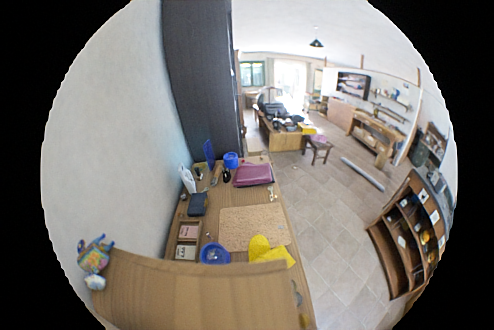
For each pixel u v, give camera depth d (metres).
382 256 0.671
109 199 0.173
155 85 0.330
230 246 0.339
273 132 1.846
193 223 0.397
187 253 0.313
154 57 0.273
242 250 0.329
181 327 0.052
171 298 0.075
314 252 0.981
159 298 0.071
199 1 0.159
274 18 1.155
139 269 0.091
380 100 1.797
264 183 0.522
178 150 0.552
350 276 0.713
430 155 1.100
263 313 0.070
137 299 0.061
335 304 0.561
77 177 0.090
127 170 0.241
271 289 0.087
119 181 0.211
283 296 0.081
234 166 0.609
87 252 0.054
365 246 0.882
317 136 1.939
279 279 0.094
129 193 0.242
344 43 1.484
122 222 0.200
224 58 0.377
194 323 0.059
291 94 7.940
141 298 0.064
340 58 2.845
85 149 0.110
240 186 0.523
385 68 1.593
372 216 1.118
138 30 0.123
